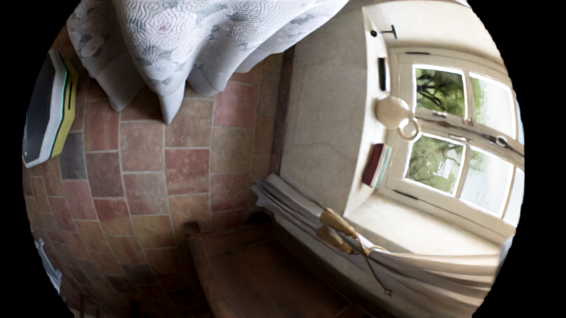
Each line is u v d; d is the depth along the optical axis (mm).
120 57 235
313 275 589
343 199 622
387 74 519
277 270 613
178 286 864
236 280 526
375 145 614
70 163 327
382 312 316
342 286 503
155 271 741
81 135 362
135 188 621
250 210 1073
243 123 891
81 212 391
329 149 681
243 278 543
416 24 301
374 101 552
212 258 622
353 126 574
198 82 606
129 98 492
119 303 500
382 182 741
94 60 131
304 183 817
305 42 741
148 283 707
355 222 573
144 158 627
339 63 588
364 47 468
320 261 709
